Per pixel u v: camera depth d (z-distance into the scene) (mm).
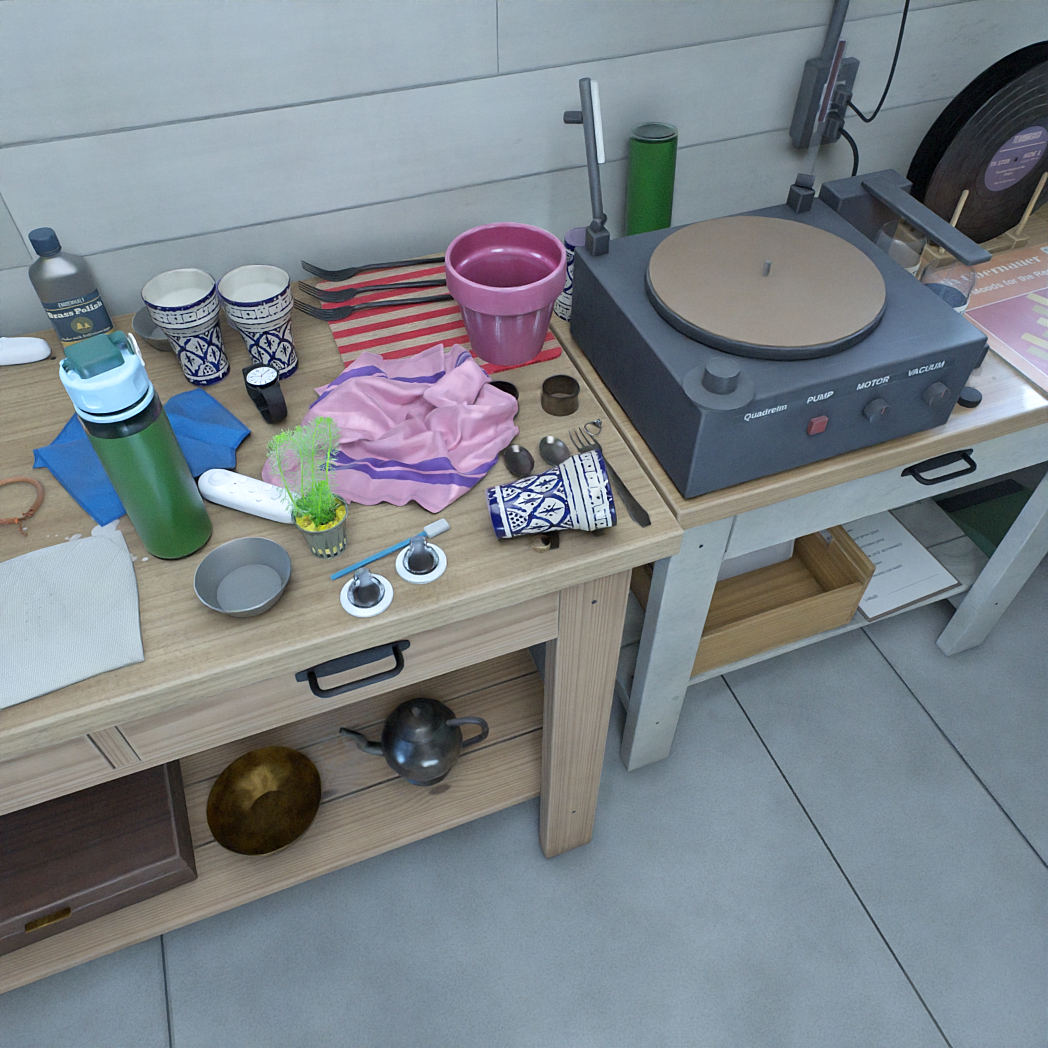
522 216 1257
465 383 982
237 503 881
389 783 1434
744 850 1560
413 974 1425
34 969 1249
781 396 950
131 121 990
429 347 1074
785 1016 1384
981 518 2091
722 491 1052
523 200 1239
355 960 1439
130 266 1107
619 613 1025
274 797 1410
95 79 949
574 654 1056
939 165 1246
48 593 819
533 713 1520
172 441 772
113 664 766
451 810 1403
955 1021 1381
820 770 1662
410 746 1336
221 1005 1396
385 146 1113
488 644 967
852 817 1601
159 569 844
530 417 993
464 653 962
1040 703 1760
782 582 1699
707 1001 1398
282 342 999
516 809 1610
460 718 1367
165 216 1078
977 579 1685
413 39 1034
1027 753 1687
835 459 1089
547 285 954
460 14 1033
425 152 1138
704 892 1511
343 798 1417
